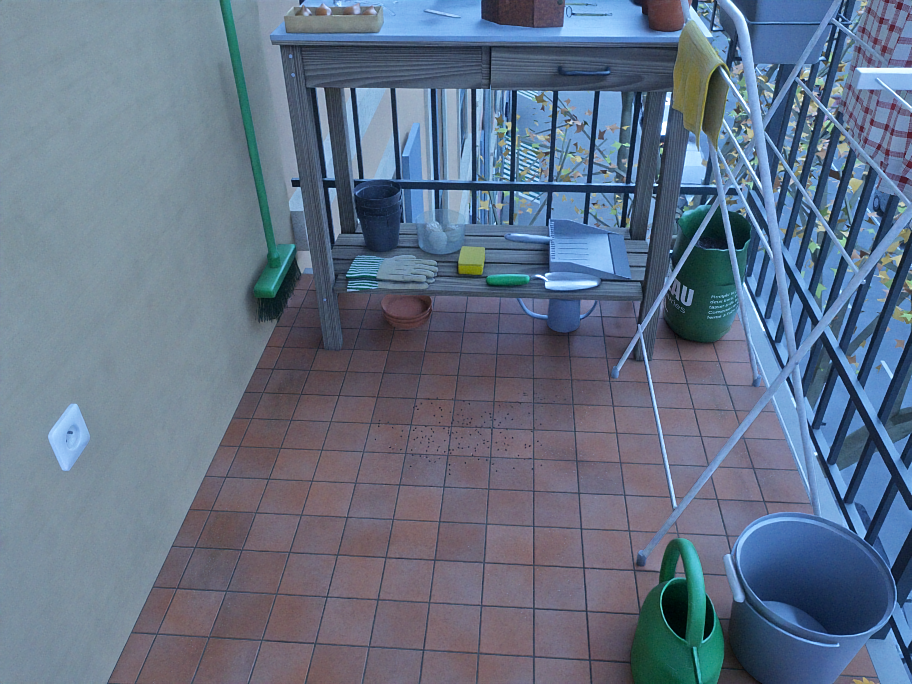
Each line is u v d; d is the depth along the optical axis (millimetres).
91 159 1251
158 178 1485
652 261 1898
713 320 2065
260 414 1926
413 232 2256
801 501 1669
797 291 1785
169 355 1558
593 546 1579
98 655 1322
